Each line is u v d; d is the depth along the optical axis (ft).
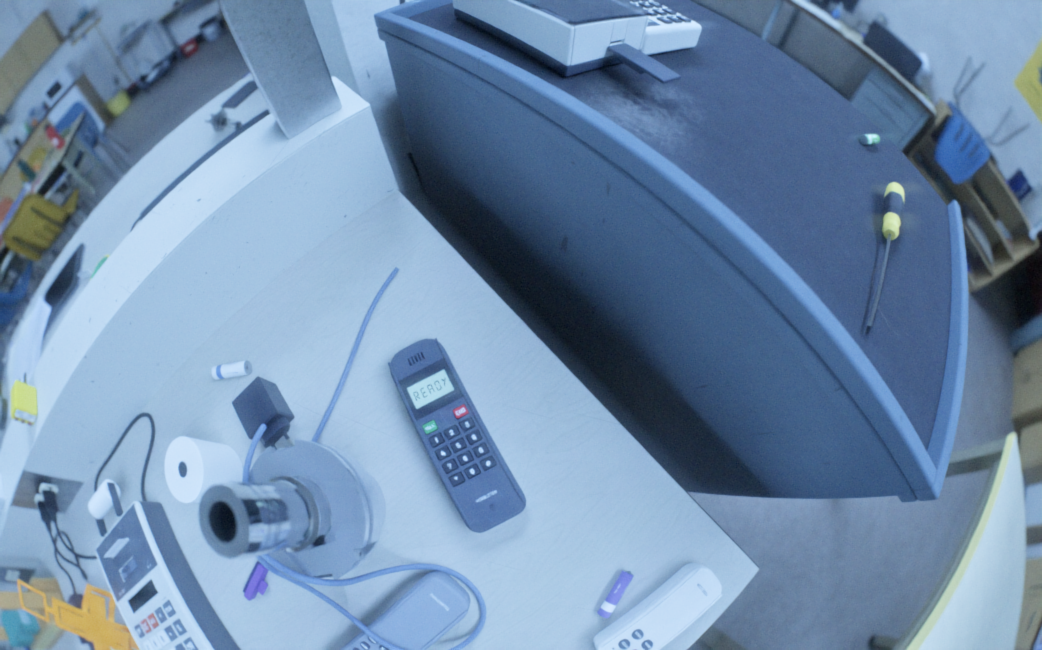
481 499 0.804
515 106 0.751
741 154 0.672
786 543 2.739
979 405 3.090
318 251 1.167
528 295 1.554
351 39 1.197
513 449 0.924
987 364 3.430
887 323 0.511
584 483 0.888
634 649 0.633
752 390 0.726
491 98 0.796
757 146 0.691
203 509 0.381
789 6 5.244
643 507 0.858
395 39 0.917
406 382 0.917
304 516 0.536
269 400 0.856
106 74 5.959
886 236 0.586
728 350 0.725
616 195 0.721
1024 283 3.922
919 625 0.557
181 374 0.963
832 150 0.730
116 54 5.787
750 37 1.031
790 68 0.944
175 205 0.787
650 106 0.722
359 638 0.625
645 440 1.530
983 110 2.344
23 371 0.834
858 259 0.572
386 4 1.159
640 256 0.790
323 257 1.156
